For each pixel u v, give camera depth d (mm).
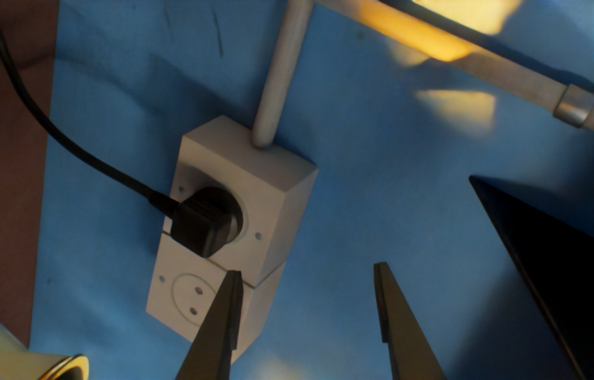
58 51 489
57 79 500
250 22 402
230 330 226
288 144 422
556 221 352
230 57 418
